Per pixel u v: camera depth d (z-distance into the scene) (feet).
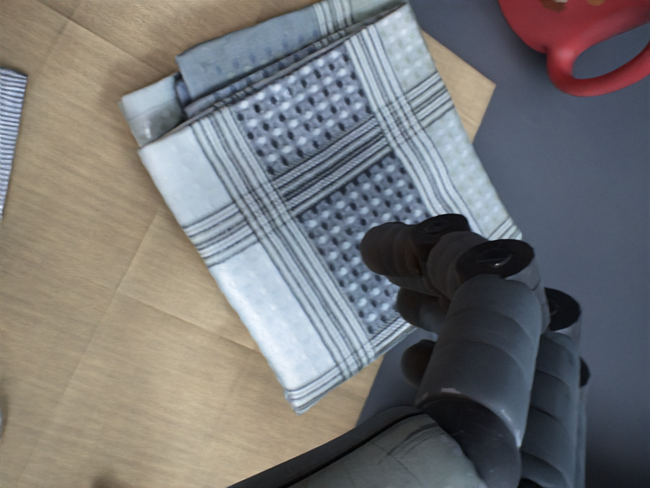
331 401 1.023
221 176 0.868
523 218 1.214
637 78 1.013
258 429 0.970
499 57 1.193
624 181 1.332
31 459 0.835
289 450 0.991
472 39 1.166
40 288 0.842
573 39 1.137
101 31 0.878
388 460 0.204
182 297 0.922
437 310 0.504
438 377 0.247
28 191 0.837
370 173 0.996
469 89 1.147
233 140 0.879
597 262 1.296
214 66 0.889
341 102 0.970
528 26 1.169
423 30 1.121
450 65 1.129
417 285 0.469
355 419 1.041
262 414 0.973
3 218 0.824
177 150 0.828
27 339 0.835
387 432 0.215
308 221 0.939
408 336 1.101
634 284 1.342
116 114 0.885
